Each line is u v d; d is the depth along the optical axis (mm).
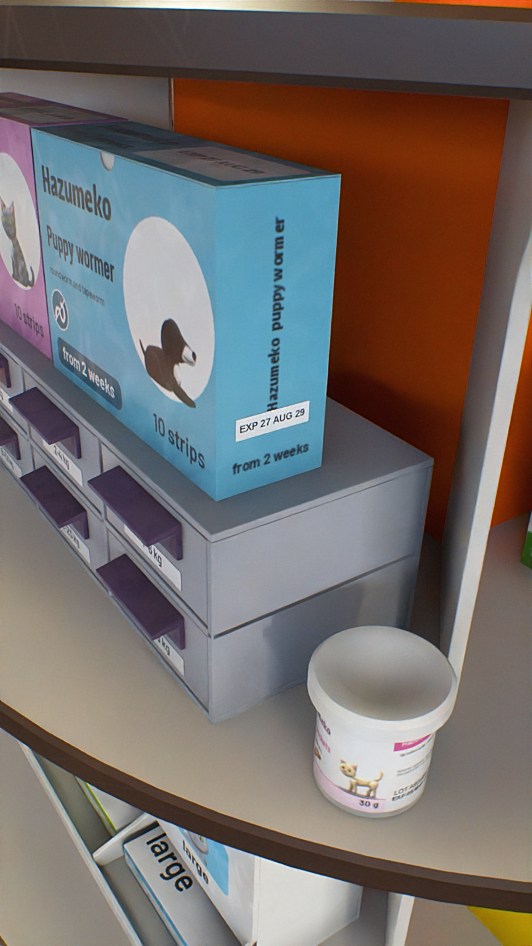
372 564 423
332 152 536
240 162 353
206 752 391
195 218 323
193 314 345
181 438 386
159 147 384
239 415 360
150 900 627
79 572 511
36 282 497
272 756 391
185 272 341
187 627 401
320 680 344
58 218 436
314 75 205
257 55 207
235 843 364
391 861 344
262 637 398
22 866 658
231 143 627
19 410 479
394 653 362
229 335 339
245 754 391
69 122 456
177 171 331
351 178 528
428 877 340
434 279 492
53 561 520
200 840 579
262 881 520
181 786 374
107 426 435
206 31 209
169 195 335
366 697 339
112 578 431
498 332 351
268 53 206
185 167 339
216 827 363
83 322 446
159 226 349
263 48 206
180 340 360
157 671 438
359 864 345
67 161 408
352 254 547
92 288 424
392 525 419
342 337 579
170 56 216
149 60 219
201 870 595
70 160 404
